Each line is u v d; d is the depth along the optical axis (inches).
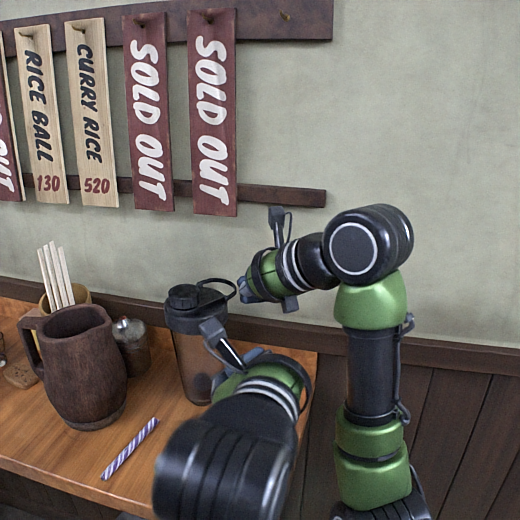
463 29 19.71
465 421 29.40
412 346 27.11
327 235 16.25
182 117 25.43
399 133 22.74
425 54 20.71
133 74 23.93
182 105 25.12
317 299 28.28
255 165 25.58
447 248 24.67
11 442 23.66
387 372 17.02
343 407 18.30
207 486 9.28
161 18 22.27
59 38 24.44
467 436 29.93
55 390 23.34
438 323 26.80
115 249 30.75
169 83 24.73
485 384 27.72
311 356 29.47
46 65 25.01
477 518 33.39
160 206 26.87
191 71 23.08
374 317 15.87
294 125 24.02
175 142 26.21
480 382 27.76
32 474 22.45
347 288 16.14
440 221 24.13
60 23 24.01
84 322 26.06
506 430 28.85
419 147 22.77
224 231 27.92
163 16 22.20
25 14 24.95
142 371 30.01
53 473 21.91
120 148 27.31
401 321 16.26
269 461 9.65
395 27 20.53
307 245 17.03
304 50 22.17
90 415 24.04
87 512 49.73
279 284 19.03
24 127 28.48
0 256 34.34
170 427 25.61
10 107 27.00
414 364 27.63
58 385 23.15
